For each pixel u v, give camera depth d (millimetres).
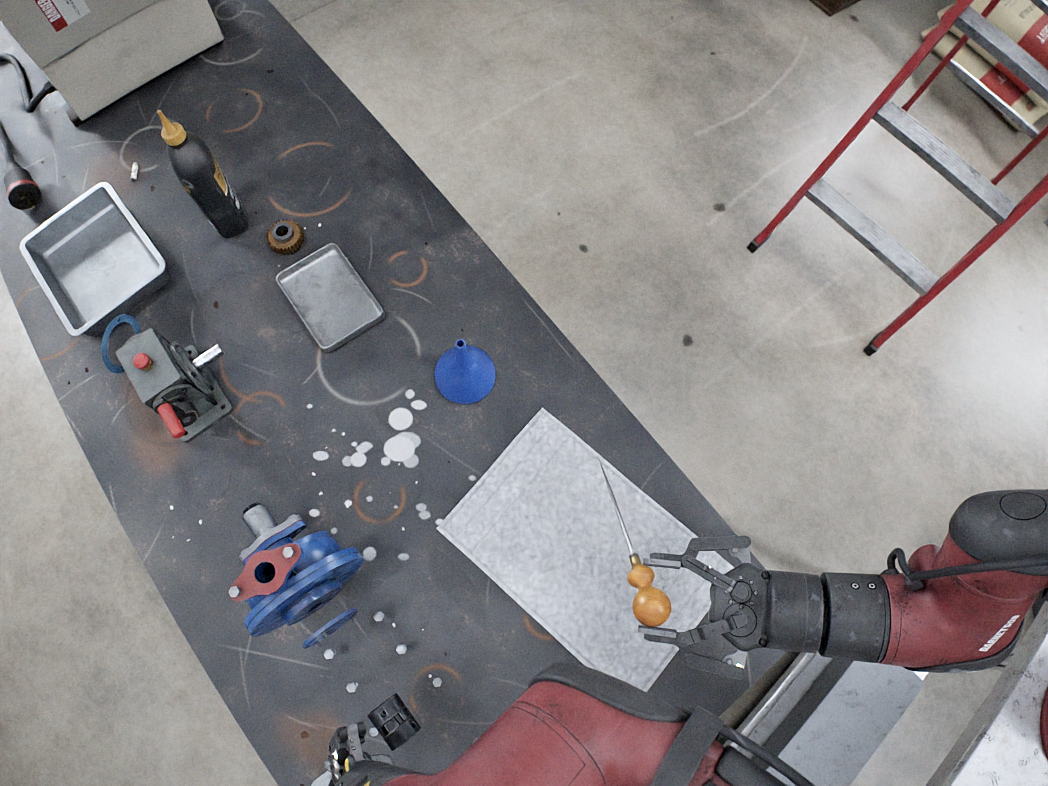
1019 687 839
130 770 1499
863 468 1850
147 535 879
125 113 1122
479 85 2253
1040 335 2032
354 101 1142
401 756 804
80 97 1048
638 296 2001
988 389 1954
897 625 493
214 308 997
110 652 1593
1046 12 1490
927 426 1902
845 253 2091
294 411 948
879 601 506
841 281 2054
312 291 1009
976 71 2332
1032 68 1215
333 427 942
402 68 2268
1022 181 2256
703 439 1858
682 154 2190
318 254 1018
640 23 2398
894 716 1395
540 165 2147
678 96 2278
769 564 1748
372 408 954
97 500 1722
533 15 2385
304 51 1181
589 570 888
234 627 845
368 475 922
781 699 1496
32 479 1730
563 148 2175
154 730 1537
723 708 839
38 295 993
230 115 1124
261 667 830
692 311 1992
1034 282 2103
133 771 1499
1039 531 398
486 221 2066
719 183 2157
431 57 2291
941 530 1797
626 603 875
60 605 1623
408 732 682
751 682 851
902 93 2360
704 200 2130
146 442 922
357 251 1040
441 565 885
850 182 2191
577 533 903
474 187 2107
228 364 967
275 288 1012
